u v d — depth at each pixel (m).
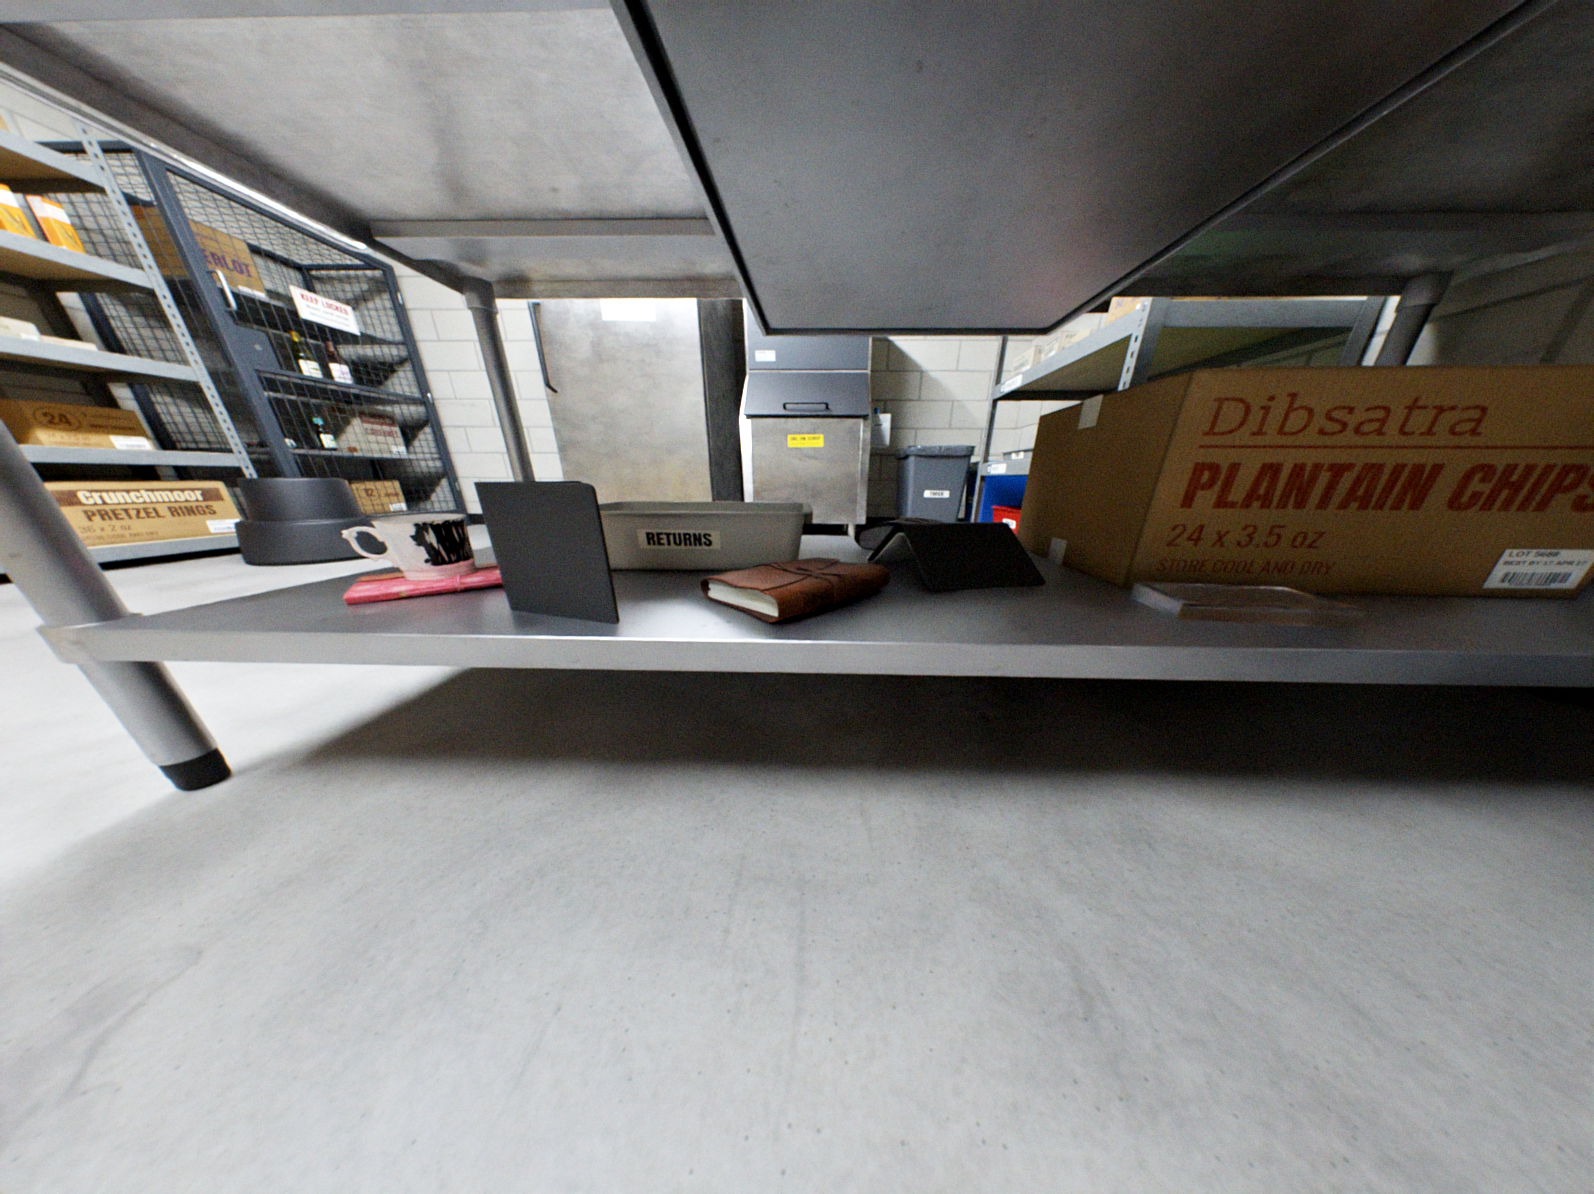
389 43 0.388
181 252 1.597
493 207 0.623
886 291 0.578
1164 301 0.892
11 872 0.363
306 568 1.546
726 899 0.344
